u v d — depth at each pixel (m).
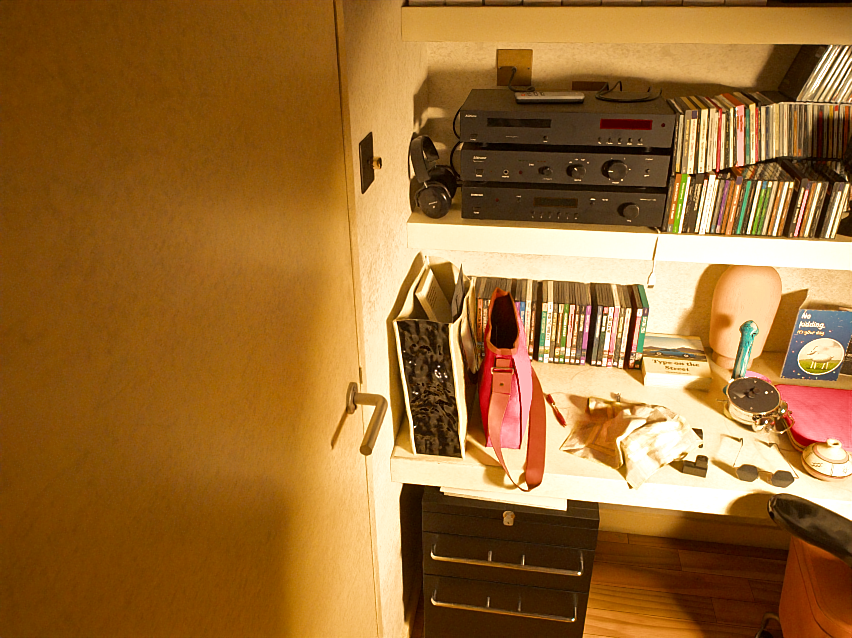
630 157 1.440
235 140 0.624
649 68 1.648
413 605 1.993
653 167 1.443
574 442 1.596
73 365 0.419
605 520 2.315
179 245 0.537
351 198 1.027
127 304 0.472
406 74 1.461
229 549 0.670
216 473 0.629
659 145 1.418
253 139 0.664
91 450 0.443
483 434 1.621
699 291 1.895
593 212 1.505
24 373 0.379
